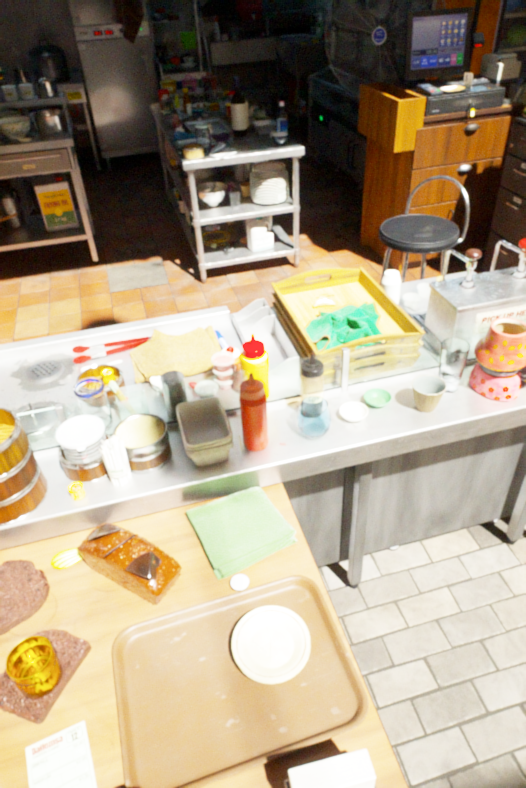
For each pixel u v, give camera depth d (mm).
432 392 1541
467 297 1625
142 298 3908
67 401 1636
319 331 1701
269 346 1807
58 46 5992
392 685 1810
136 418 1427
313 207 5101
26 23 5814
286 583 1212
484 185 3760
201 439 1427
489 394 1549
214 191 4000
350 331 1641
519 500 2064
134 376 1718
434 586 2076
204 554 1297
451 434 1516
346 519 1919
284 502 1407
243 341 1812
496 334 1464
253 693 1049
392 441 1469
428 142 3480
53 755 989
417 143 3465
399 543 2092
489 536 2237
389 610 2009
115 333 1865
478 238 3995
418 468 1859
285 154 3624
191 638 1138
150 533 1351
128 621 1177
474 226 3927
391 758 962
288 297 1893
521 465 2005
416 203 3702
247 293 3893
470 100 3402
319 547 1972
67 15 5863
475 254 1592
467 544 2212
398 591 2066
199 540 1322
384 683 1815
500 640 1909
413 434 1475
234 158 3553
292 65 6852
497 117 3754
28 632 1169
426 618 1981
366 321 1657
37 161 3817
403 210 3762
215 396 1476
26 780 962
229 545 1289
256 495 1400
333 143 5624
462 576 2104
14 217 4298
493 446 1897
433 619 1979
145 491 1349
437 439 1513
